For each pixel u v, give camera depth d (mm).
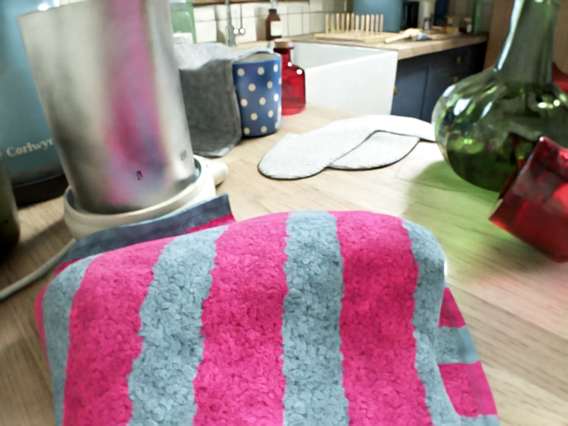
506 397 142
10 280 220
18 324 187
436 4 2338
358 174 336
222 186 324
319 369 122
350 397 116
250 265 137
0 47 253
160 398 107
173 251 142
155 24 182
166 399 107
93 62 174
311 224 155
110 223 221
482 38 1868
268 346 124
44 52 168
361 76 1022
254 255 141
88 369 111
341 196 301
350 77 982
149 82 193
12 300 204
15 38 260
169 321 121
